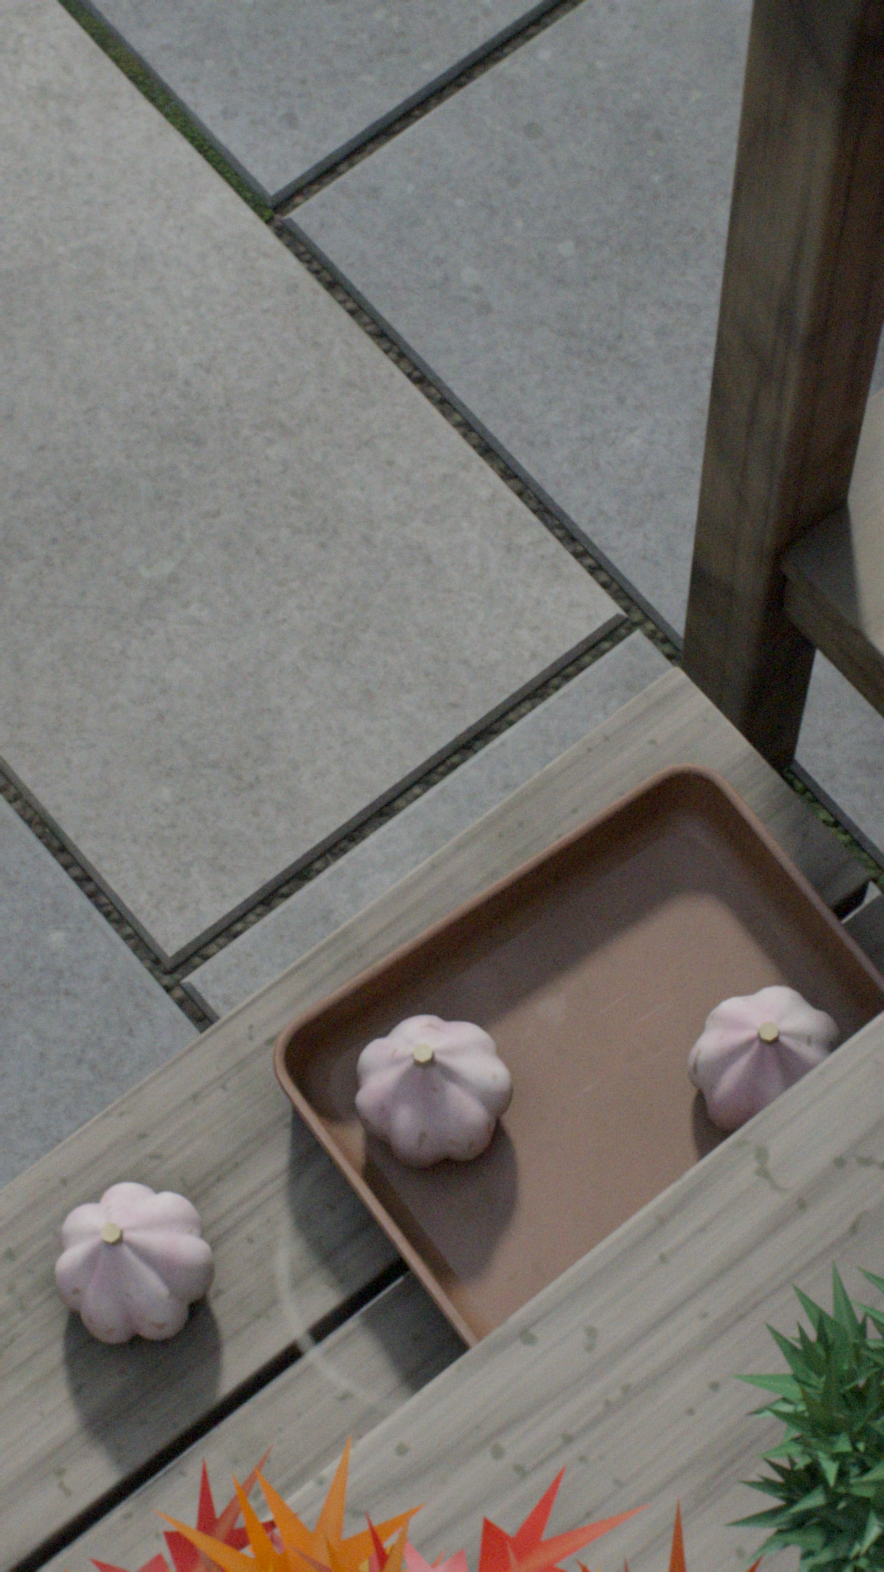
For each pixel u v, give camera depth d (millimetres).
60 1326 1150
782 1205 760
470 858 1205
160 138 1800
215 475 1729
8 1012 1631
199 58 1816
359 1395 1139
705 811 1200
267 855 1656
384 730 1678
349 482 1726
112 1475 1132
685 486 1721
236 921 1650
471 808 1663
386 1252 1156
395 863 1654
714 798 1190
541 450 1730
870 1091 769
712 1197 761
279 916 1645
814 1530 620
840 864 1201
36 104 1809
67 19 1827
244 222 1781
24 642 1699
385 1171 1162
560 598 1701
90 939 1643
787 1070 1131
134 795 1669
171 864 1656
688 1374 747
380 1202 1152
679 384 1741
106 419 1742
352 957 1194
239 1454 1133
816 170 1100
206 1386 1142
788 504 1333
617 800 1180
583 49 1813
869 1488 614
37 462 1734
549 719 1678
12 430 1741
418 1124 1133
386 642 1694
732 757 1216
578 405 1738
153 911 1648
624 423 1734
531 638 1693
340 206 1783
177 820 1664
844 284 1181
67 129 1803
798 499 1337
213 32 1822
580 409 1737
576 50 1813
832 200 1111
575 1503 738
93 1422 1138
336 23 1822
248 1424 1137
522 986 1184
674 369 1744
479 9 1822
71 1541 1149
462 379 1745
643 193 1781
